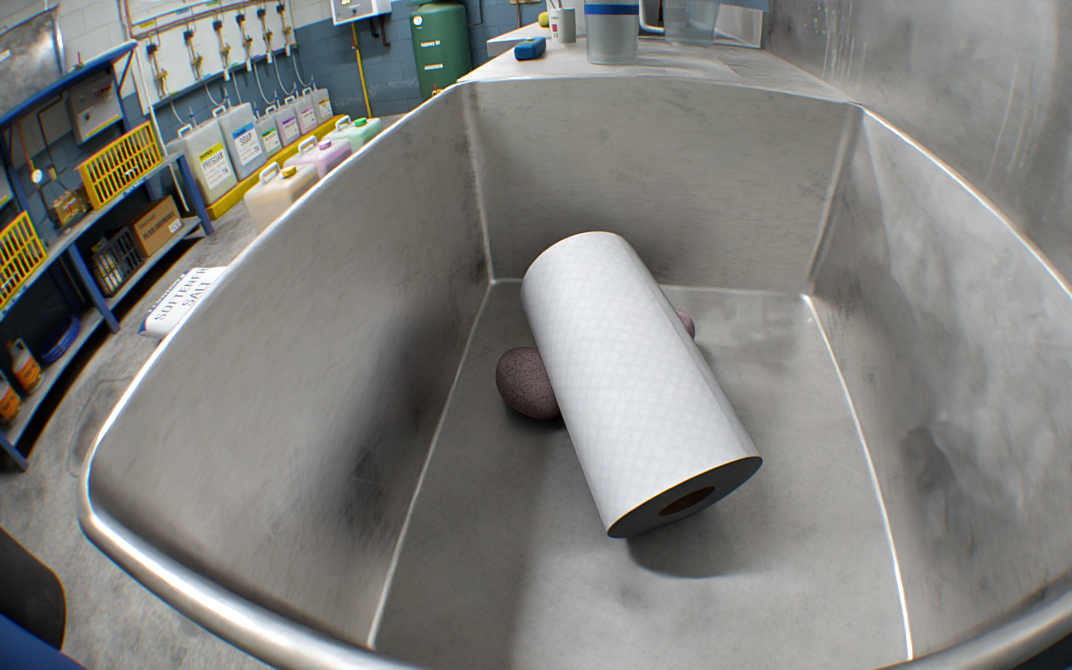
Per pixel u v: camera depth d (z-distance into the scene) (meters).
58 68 0.893
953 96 0.234
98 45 1.281
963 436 0.233
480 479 0.384
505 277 0.600
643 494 0.261
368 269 0.291
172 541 0.119
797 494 0.352
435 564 0.323
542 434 0.419
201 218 2.220
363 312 0.288
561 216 0.530
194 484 0.139
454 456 0.402
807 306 0.542
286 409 0.208
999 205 0.205
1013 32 0.143
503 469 0.391
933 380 0.279
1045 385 0.156
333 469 0.252
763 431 0.406
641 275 0.370
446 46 3.060
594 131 0.454
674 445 0.267
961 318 0.246
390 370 0.331
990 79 0.185
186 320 0.142
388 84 3.738
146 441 0.115
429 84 3.264
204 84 2.422
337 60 3.554
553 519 0.354
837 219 0.463
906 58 0.287
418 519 0.353
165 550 0.110
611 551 0.330
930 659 0.053
